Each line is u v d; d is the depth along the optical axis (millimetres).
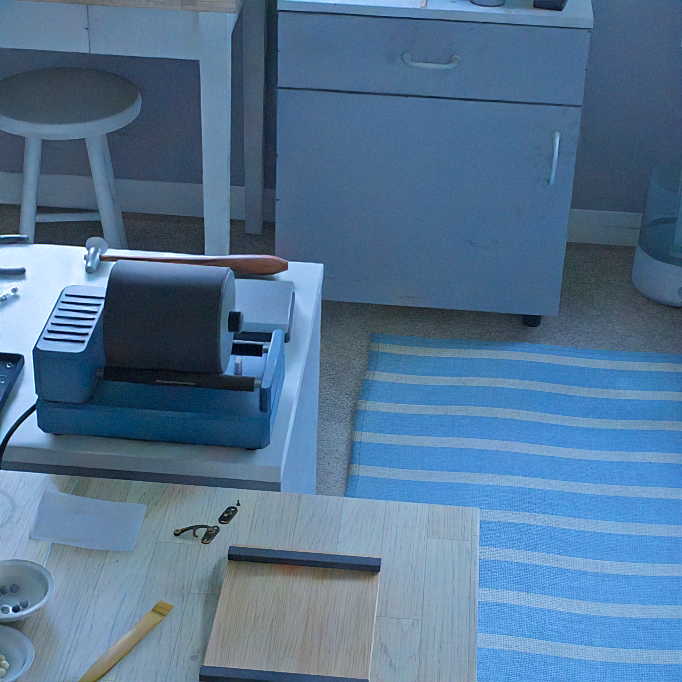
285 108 3113
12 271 1908
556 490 2849
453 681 1330
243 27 3434
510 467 2906
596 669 2448
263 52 3460
